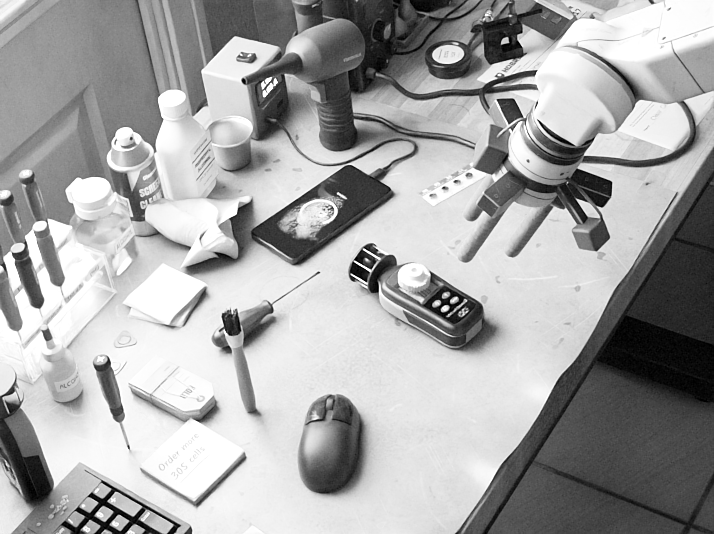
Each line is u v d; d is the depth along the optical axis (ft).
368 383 4.880
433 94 5.982
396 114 5.927
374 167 5.696
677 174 5.519
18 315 4.889
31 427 4.430
